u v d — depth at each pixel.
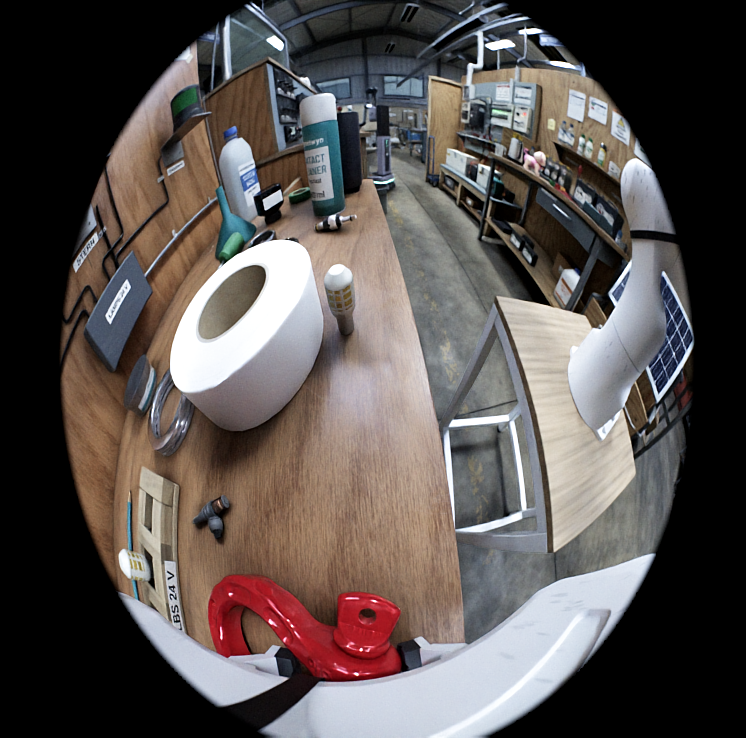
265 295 0.131
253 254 0.169
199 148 0.230
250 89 0.281
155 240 0.187
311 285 0.147
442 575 0.087
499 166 1.682
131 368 0.155
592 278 0.922
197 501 0.102
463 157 2.057
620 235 0.396
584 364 0.227
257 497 0.112
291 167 0.588
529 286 1.520
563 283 0.949
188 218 0.280
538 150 1.030
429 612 0.075
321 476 0.122
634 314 0.099
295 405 0.148
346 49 3.354
